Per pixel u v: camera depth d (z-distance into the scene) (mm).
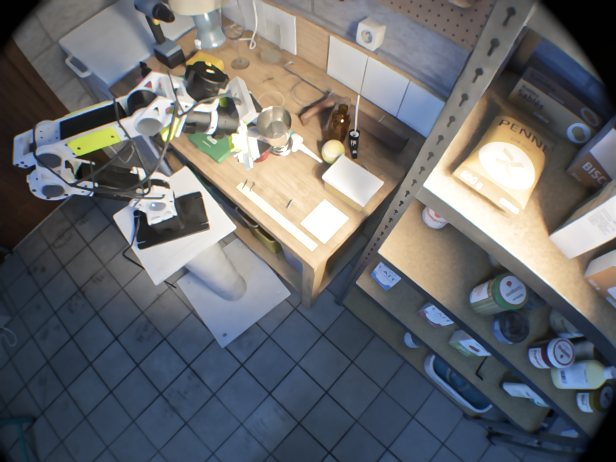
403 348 1493
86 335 1636
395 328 1527
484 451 1381
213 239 859
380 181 822
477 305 752
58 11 1172
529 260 473
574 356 636
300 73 1055
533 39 535
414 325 1123
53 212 1910
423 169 491
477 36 605
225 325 1625
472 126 566
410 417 1456
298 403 1497
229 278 1339
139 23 1253
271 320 1638
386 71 864
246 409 1494
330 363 1557
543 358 675
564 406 686
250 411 1491
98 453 1427
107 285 1731
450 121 389
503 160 481
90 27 1274
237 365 1567
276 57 1088
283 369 1554
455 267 822
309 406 1491
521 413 999
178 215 811
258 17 1057
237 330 1614
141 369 1570
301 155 935
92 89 1537
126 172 673
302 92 1023
